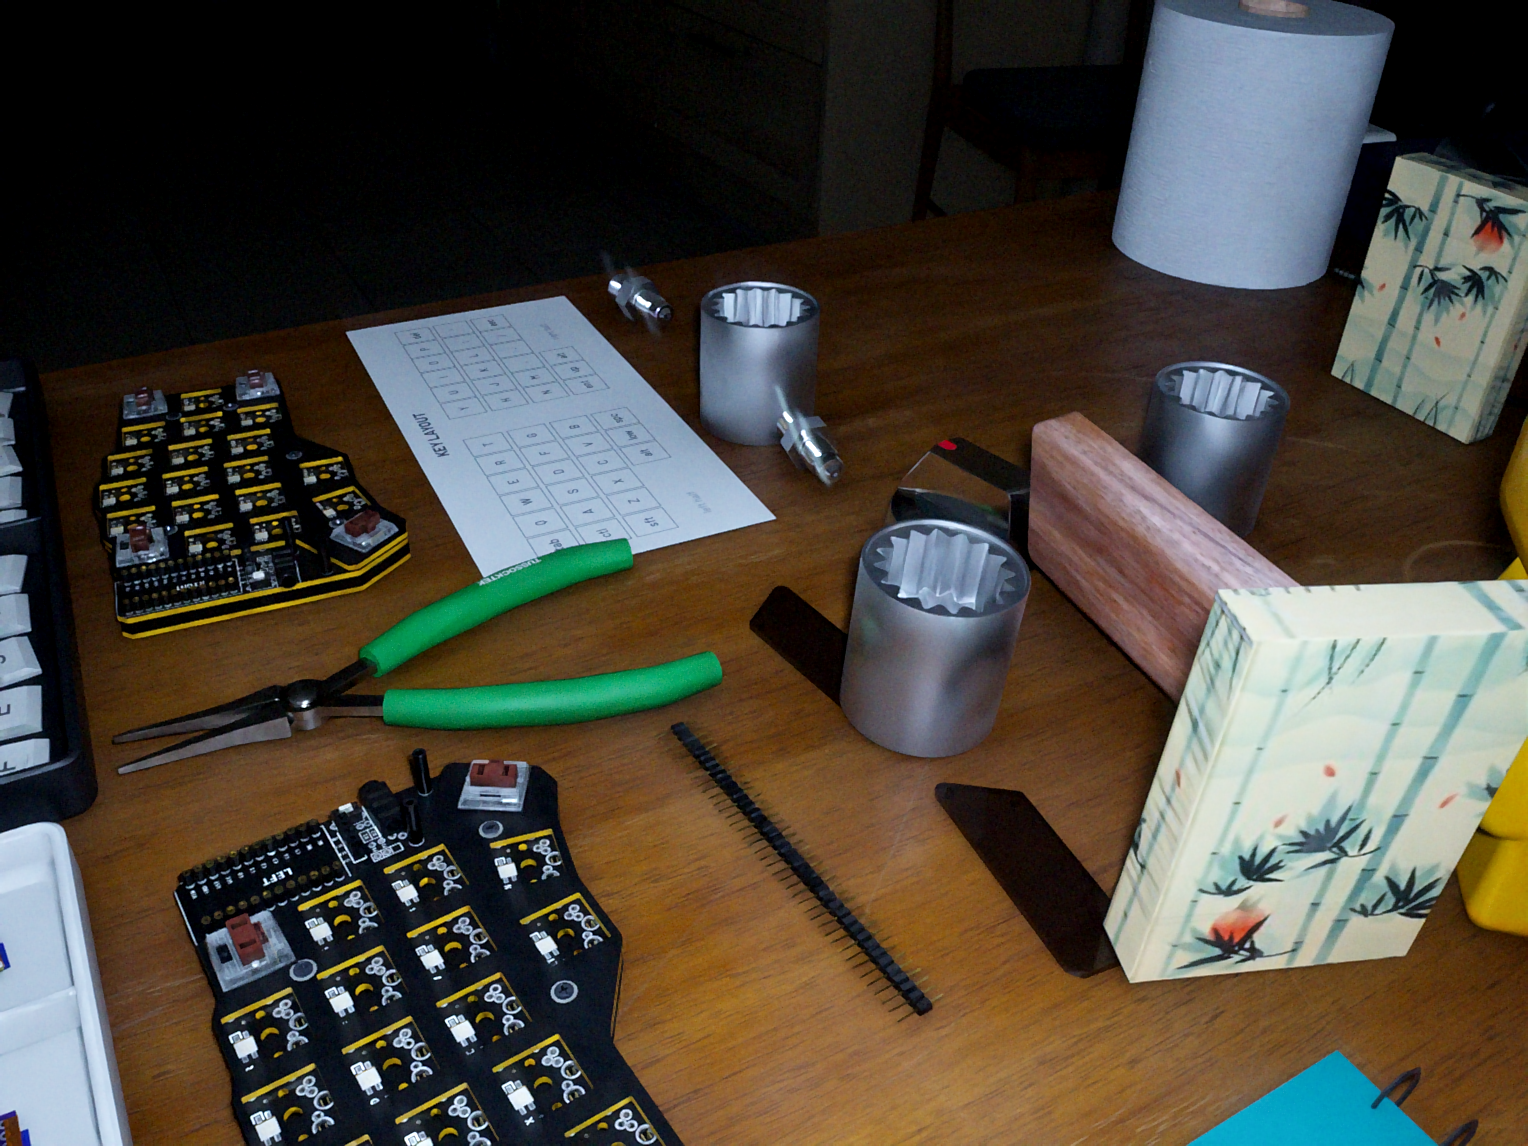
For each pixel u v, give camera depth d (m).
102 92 3.637
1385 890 0.256
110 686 0.332
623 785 0.309
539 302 0.547
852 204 2.397
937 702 0.308
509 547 0.391
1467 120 0.729
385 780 0.307
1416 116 3.860
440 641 0.347
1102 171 1.987
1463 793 0.241
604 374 0.491
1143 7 2.251
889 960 0.265
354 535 0.371
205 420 0.438
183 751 0.304
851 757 0.319
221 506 0.389
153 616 0.347
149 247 2.621
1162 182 0.585
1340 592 0.224
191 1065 0.241
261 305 2.386
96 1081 0.220
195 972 0.259
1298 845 0.243
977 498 0.381
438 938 0.260
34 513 0.393
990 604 0.300
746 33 2.435
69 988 0.238
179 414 0.436
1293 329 0.551
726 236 2.754
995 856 0.293
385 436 0.448
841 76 2.242
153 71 3.847
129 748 0.313
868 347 0.521
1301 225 0.574
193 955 0.263
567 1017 0.242
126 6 4.437
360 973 0.252
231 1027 0.240
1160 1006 0.260
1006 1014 0.257
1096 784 0.313
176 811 0.296
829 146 2.306
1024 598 0.301
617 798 0.305
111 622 0.355
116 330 2.280
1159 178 0.586
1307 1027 0.256
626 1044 0.249
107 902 0.273
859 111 2.298
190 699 0.329
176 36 4.249
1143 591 0.321
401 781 0.307
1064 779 0.315
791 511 0.414
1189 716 0.233
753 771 0.314
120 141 3.238
